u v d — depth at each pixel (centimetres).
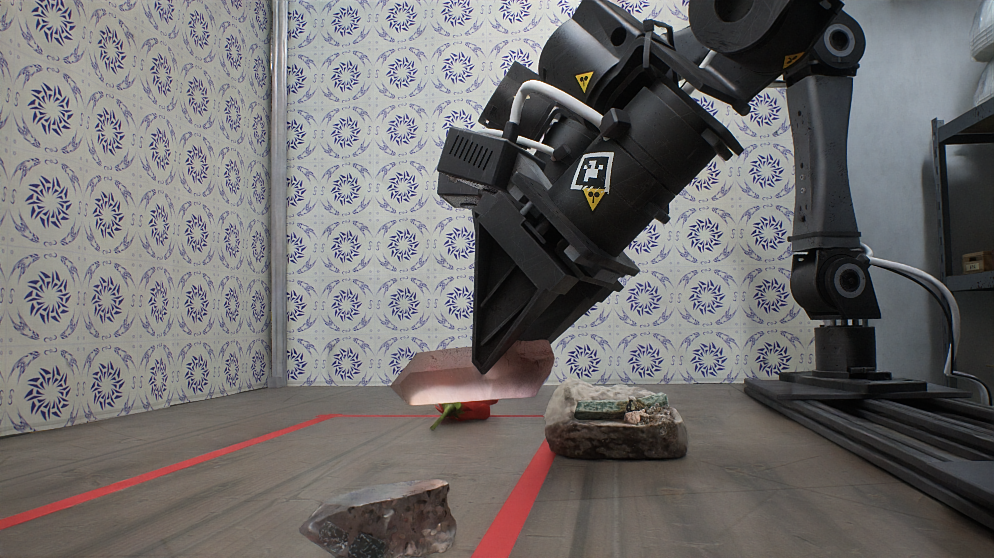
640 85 49.1
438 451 62.6
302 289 133.5
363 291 131.7
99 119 88.6
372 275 131.9
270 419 85.6
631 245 126.5
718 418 79.6
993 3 195.4
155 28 99.3
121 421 84.8
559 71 50.2
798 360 121.0
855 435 56.3
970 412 67.0
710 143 44.8
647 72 46.4
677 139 44.9
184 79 107.6
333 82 135.3
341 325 132.4
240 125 123.3
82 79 85.0
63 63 82.1
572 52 49.4
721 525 38.2
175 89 104.8
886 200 223.5
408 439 69.4
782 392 78.6
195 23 110.6
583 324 126.6
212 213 113.9
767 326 122.3
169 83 102.9
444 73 131.8
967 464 38.3
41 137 79.2
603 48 48.5
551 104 79.4
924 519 37.9
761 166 123.5
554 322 52.6
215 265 114.4
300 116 135.2
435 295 130.3
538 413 87.4
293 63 135.9
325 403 102.5
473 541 36.5
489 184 49.5
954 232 220.6
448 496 46.1
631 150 45.6
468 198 81.6
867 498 42.8
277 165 133.2
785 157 123.2
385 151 133.4
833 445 61.0
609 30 48.3
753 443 63.1
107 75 90.3
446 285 130.1
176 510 43.1
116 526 39.6
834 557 32.5
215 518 41.3
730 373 122.4
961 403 69.5
